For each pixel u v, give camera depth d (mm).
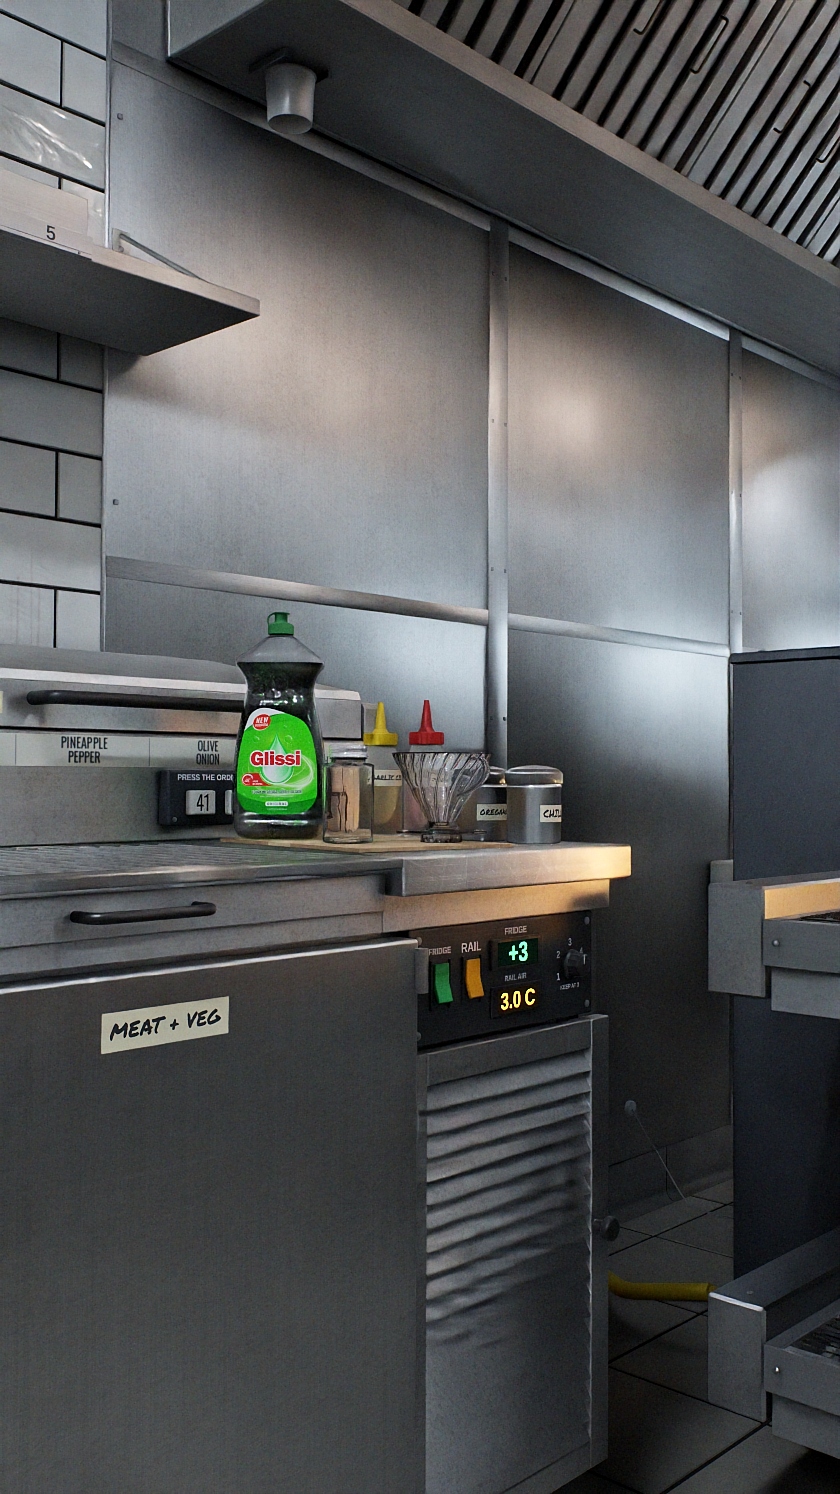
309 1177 1263
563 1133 1576
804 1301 1688
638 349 3139
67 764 1557
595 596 3002
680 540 3257
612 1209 3016
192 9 2118
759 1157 2173
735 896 1654
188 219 2203
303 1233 1256
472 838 1686
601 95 2475
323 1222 1275
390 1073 1342
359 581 2473
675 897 3219
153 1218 1135
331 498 2425
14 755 1508
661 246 2929
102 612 2070
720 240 2895
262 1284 1220
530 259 2851
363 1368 1310
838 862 2092
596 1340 1611
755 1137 2178
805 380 3728
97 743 1586
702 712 3318
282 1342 1236
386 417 2530
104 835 1592
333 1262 1283
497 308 2765
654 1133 3141
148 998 1135
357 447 2474
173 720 1668
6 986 1050
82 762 1571
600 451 3024
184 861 1276
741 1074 2198
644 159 2588
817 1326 1661
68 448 2034
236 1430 1196
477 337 2723
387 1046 1340
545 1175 1555
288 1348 1241
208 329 1998
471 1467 1458
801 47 2670
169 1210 1147
